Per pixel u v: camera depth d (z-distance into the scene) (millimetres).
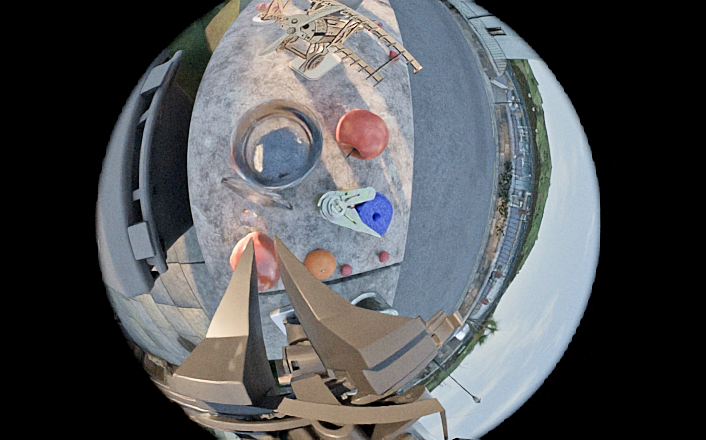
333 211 202
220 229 188
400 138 264
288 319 254
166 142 151
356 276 336
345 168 241
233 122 153
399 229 326
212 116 134
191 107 207
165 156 162
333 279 324
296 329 229
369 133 164
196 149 139
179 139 206
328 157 226
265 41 109
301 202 231
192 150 135
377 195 257
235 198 188
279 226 227
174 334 756
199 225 171
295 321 247
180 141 214
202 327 982
